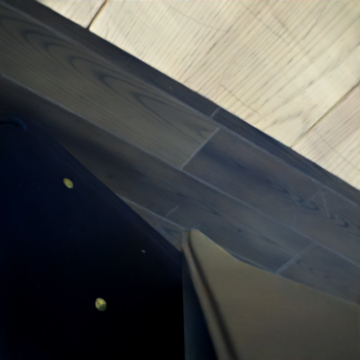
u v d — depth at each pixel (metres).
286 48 0.378
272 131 0.421
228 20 0.368
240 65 0.389
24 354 0.085
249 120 0.416
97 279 0.097
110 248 0.103
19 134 0.103
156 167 1.537
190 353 0.082
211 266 0.079
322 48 0.377
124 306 0.098
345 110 0.406
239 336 0.052
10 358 0.084
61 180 0.104
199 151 1.496
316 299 0.063
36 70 1.368
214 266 0.079
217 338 0.053
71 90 1.399
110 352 0.092
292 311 0.059
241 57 0.385
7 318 0.085
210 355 0.055
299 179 1.536
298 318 0.056
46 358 0.087
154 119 1.441
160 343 0.099
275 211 1.613
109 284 0.098
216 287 0.069
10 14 1.277
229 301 0.063
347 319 0.056
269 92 0.401
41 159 0.103
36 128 0.112
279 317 0.057
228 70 0.392
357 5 0.356
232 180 1.551
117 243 0.105
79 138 1.490
